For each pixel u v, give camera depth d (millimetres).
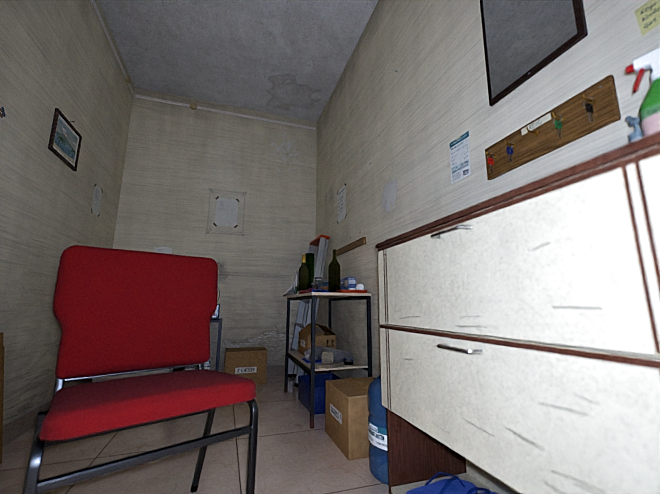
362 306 2226
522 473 616
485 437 704
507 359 662
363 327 2188
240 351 2809
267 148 3561
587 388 517
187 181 3225
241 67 2953
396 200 1865
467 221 797
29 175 1662
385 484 1251
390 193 1940
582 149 892
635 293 465
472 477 1163
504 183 1136
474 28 1337
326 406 1774
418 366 954
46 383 1966
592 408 509
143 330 1090
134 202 3038
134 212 3022
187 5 2354
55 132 1842
